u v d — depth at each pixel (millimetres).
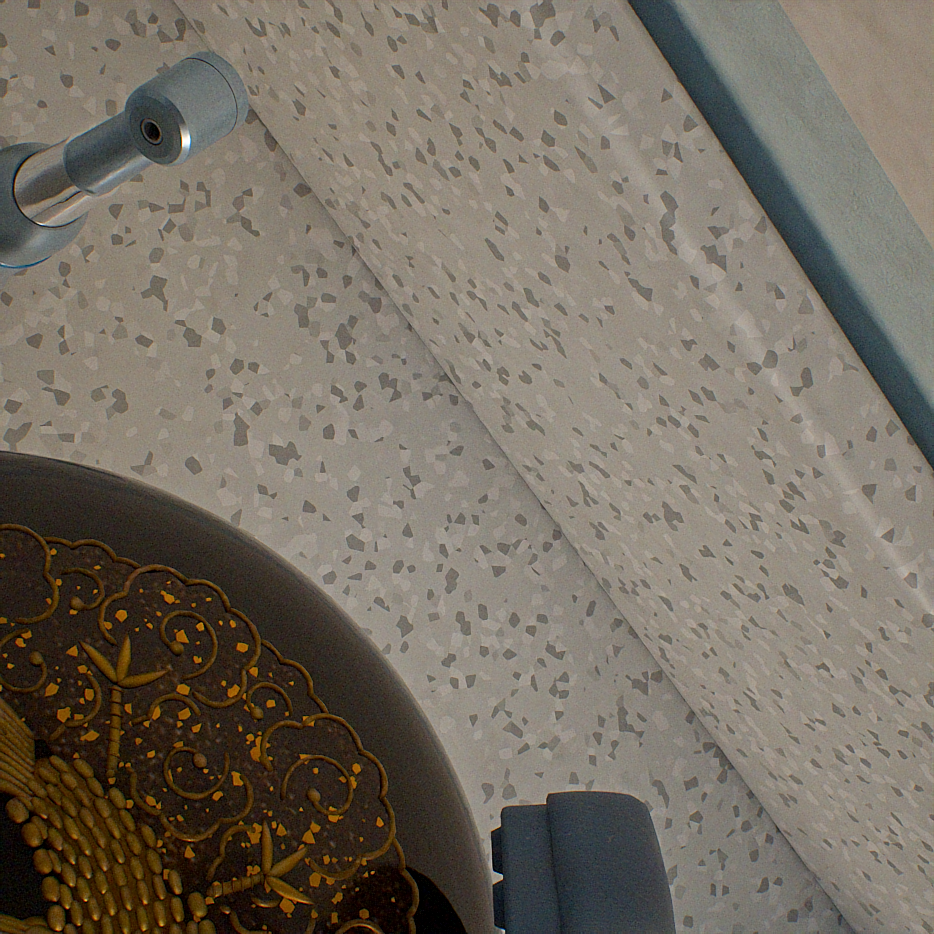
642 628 361
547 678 357
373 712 144
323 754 139
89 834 129
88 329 317
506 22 259
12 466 144
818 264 295
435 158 297
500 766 352
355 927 135
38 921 126
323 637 145
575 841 125
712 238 268
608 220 274
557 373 316
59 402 314
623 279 282
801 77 269
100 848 129
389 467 343
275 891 133
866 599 295
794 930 383
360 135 309
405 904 138
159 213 324
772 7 264
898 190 271
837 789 348
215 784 134
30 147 253
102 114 319
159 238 323
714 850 374
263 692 139
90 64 319
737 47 274
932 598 285
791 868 383
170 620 139
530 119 271
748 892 378
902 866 350
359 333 341
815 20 259
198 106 227
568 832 126
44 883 127
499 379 333
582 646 361
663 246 269
